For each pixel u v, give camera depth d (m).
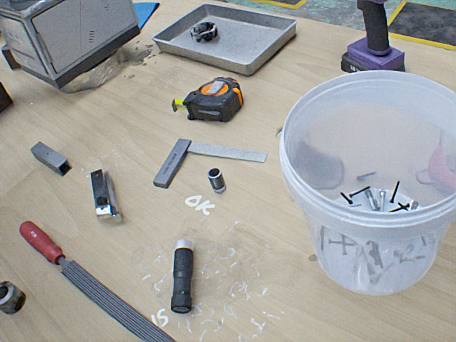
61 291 0.445
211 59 0.843
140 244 0.506
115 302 0.426
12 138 0.715
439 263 0.447
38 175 0.626
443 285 0.422
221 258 0.484
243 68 0.802
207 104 0.684
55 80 0.739
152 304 0.433
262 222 0.526
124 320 0.407
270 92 0.766
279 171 0.600
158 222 0.536
